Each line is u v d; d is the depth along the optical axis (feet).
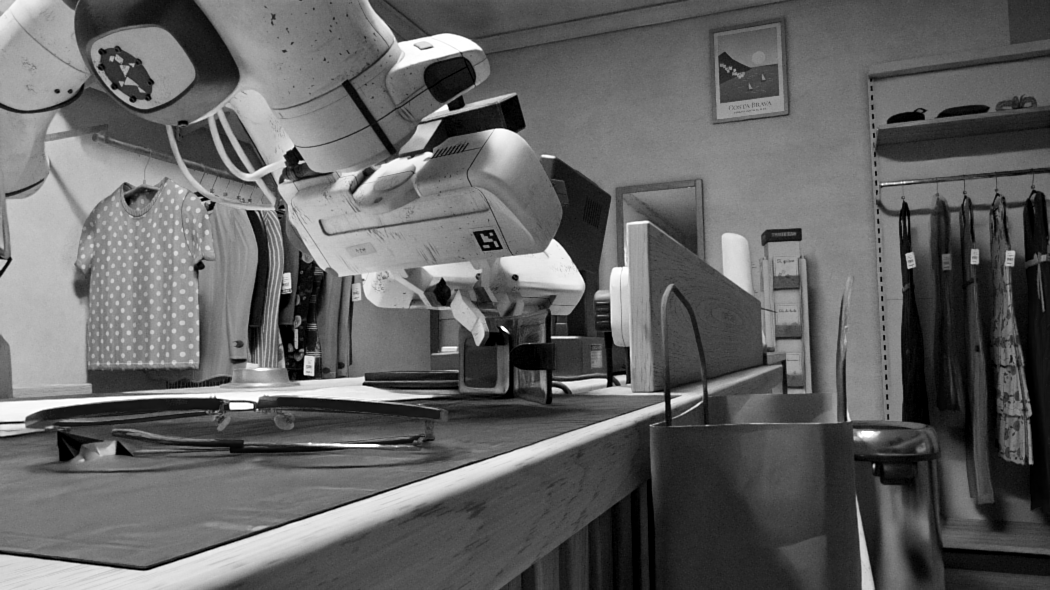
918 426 8.477
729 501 1.275
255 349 8.656
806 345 12.224
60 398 2.487
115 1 1.375
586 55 15.110
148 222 7.787
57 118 8.129
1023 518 11.928
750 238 13.742
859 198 13.111
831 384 13.102
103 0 1.388
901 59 12.996
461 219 1.627
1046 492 11.079
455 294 2.112
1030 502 11.906
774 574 1.245
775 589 1.243
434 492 0.691
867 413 12.868
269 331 8.608
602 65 14.974
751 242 13.731
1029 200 11.602
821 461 1.215
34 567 0.452
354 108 1.449
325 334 9.706
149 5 1.348
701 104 14.211
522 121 1.786
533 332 1.865
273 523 0.548
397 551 0.618
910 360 11.236
